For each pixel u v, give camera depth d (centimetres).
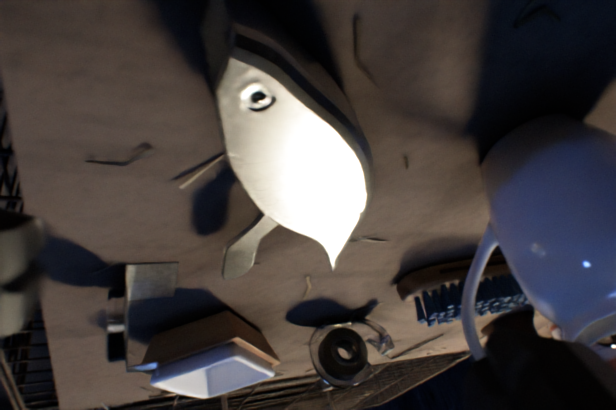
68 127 18.7
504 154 26.2
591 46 22.6
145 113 19.1
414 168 27.9
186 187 23.9
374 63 20.0
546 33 21.0
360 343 47.7
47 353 222.4
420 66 20.8
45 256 25.9
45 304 30.6
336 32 18.1
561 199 22.0
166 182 23.2
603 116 28.3
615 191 20.7
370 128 23.6
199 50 17.2
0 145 41.2
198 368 35.7
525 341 6.1
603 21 21.3
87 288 30.2
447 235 37.7
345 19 17.7
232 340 35.9
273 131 16.1
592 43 22.4
